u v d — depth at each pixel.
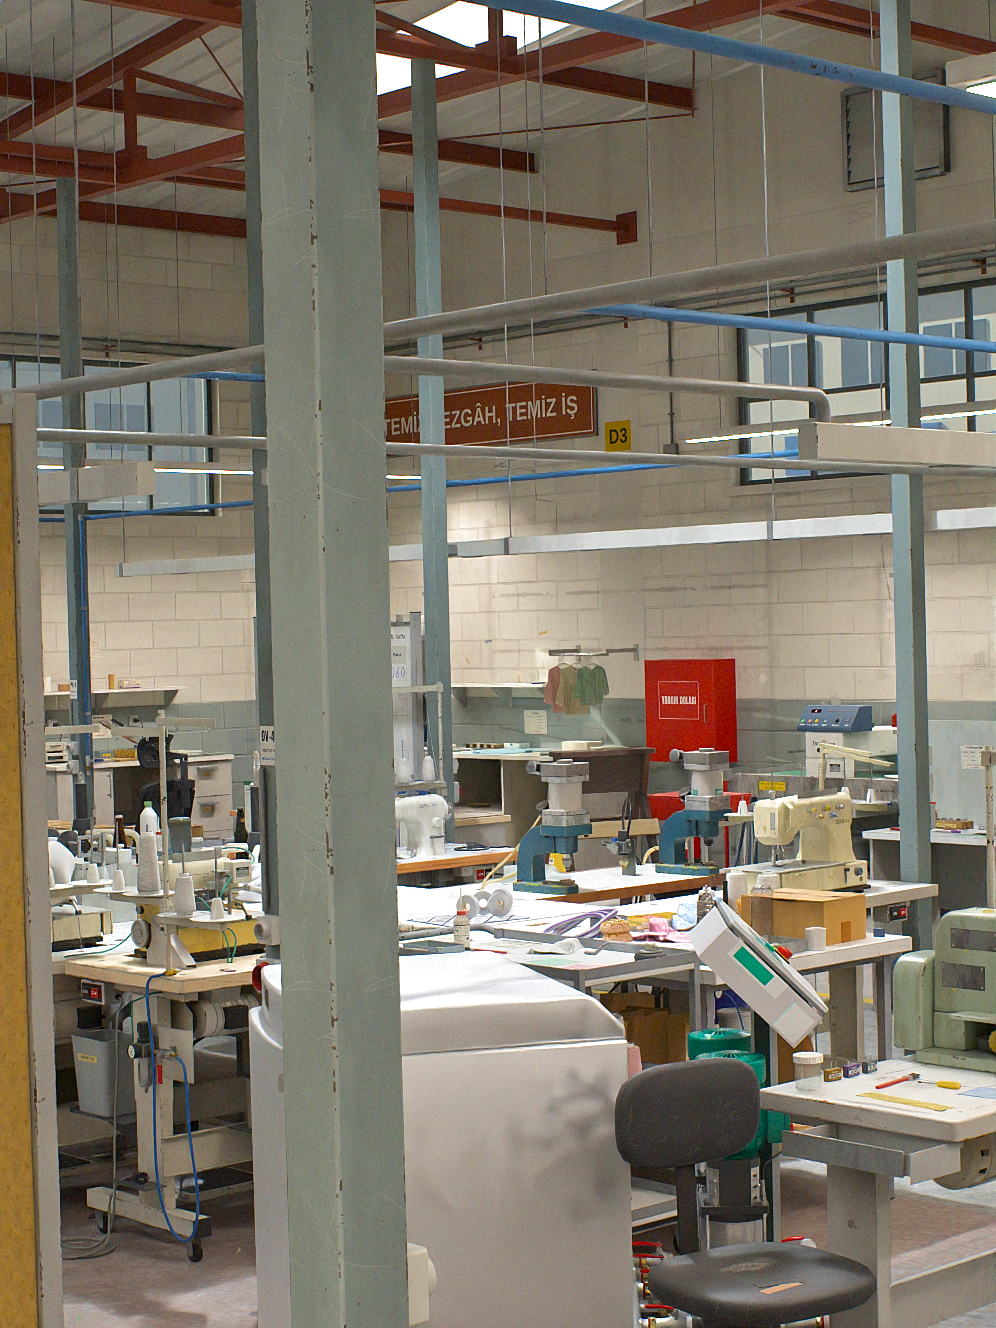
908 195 8.532
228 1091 7.369
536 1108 4.694
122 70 13.118
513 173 16.562
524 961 6.450
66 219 12.845
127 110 13.107
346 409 2.143
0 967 3.733
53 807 15.745
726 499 15.183
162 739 6.444
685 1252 4.607
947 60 13.793
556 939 6.774
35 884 3.764
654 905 7.980
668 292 3.010
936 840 9.995
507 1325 4.681
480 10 13.532
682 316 4.952
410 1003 4.692
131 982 6.518
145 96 14.248
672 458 6.302
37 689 3.768
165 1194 6.530
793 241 14.695
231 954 6.799
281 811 2.179
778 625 14.892
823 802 8.124
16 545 3.751
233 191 16.572
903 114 8.516
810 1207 6.886
